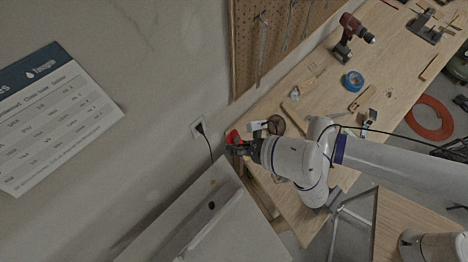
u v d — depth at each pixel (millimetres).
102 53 438
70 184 594
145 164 796
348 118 1176
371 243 1128
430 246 951
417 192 1899
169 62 579
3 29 325
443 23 1459
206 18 578
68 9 359
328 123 671
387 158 568
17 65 359
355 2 1422
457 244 852
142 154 745
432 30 1383
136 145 692
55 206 606
